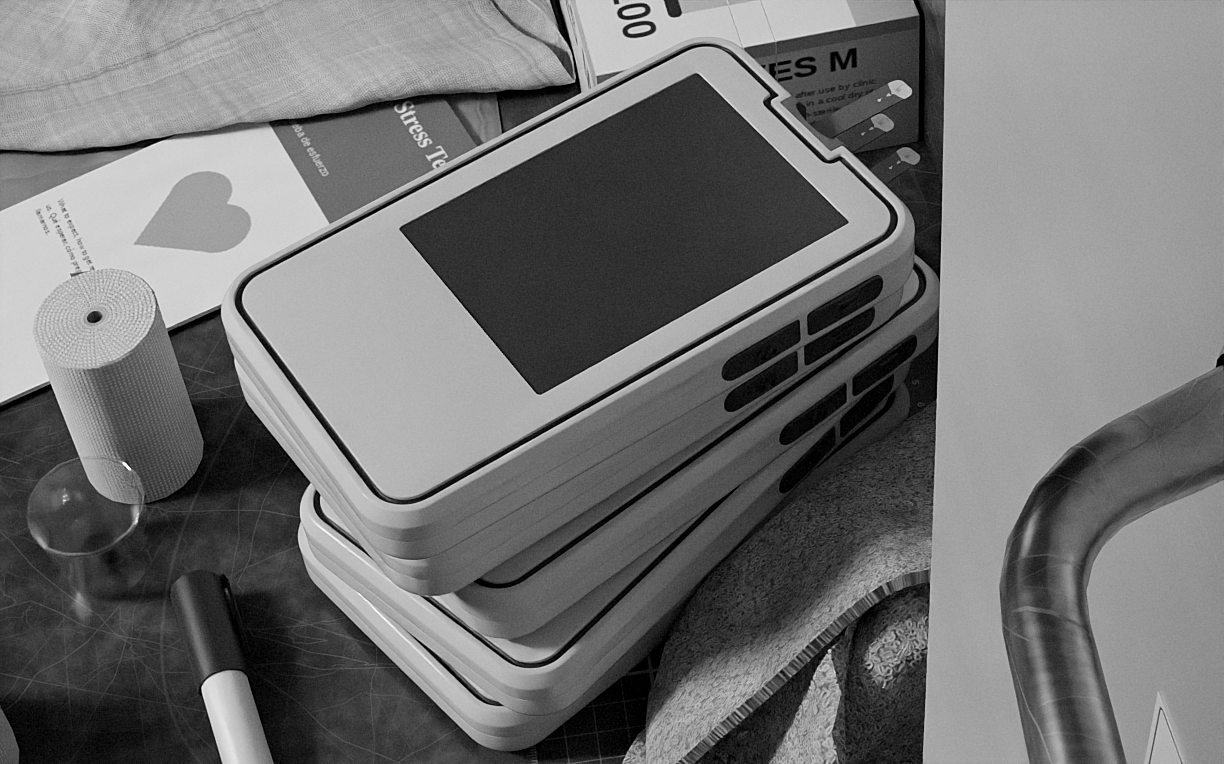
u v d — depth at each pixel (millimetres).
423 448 697
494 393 707
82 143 967
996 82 417
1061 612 281
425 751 789
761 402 764
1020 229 422
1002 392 462
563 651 745
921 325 784
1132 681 403
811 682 724
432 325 725
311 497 788
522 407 703
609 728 785
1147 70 328
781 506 803
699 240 738
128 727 803
